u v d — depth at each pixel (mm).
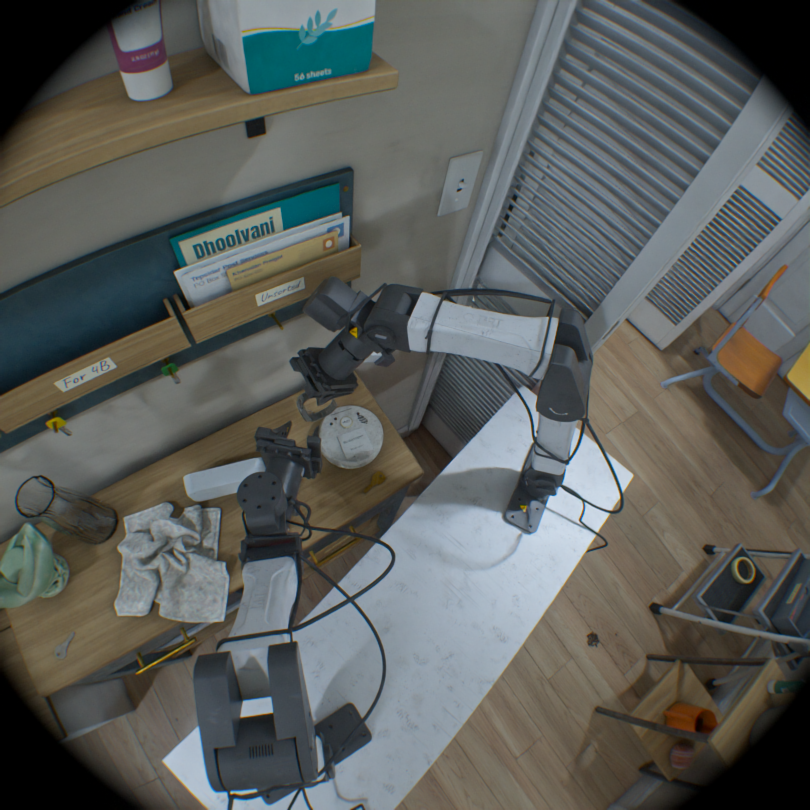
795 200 1337
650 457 1898
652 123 559
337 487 849
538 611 768
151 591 695
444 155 637
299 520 811
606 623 1542
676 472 1880
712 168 518
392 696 676
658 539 1722
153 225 460
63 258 421
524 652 1464
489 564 797
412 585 763
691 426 2010
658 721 1222
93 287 461
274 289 591
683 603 1607
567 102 630
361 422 877
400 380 1279
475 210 794
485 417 1394
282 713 329
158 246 473
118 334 537
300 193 533
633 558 1671
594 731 1361
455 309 533
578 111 630
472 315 526
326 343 879
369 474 870
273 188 517
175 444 851
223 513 797
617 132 595
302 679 356
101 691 1100
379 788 608
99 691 1090
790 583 1221
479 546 810
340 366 636
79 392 521
